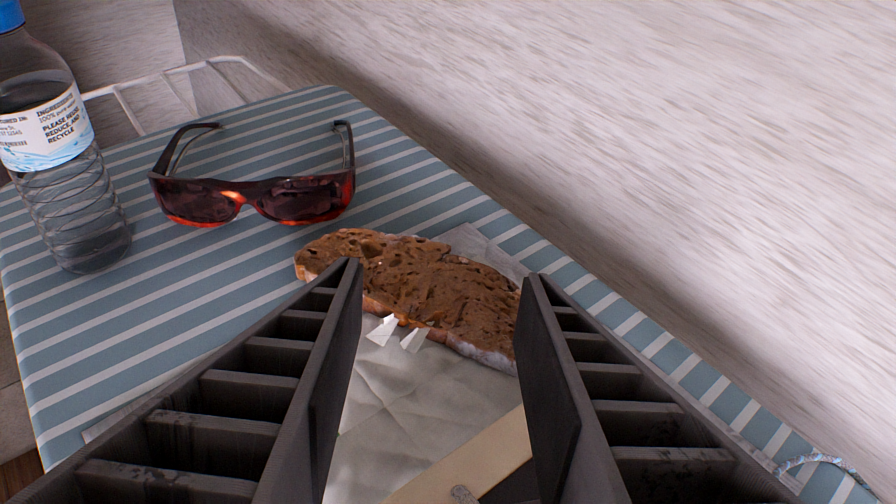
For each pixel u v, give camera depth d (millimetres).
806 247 318
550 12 405
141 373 289
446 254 377
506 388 298
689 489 66
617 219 437
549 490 79
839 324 317
